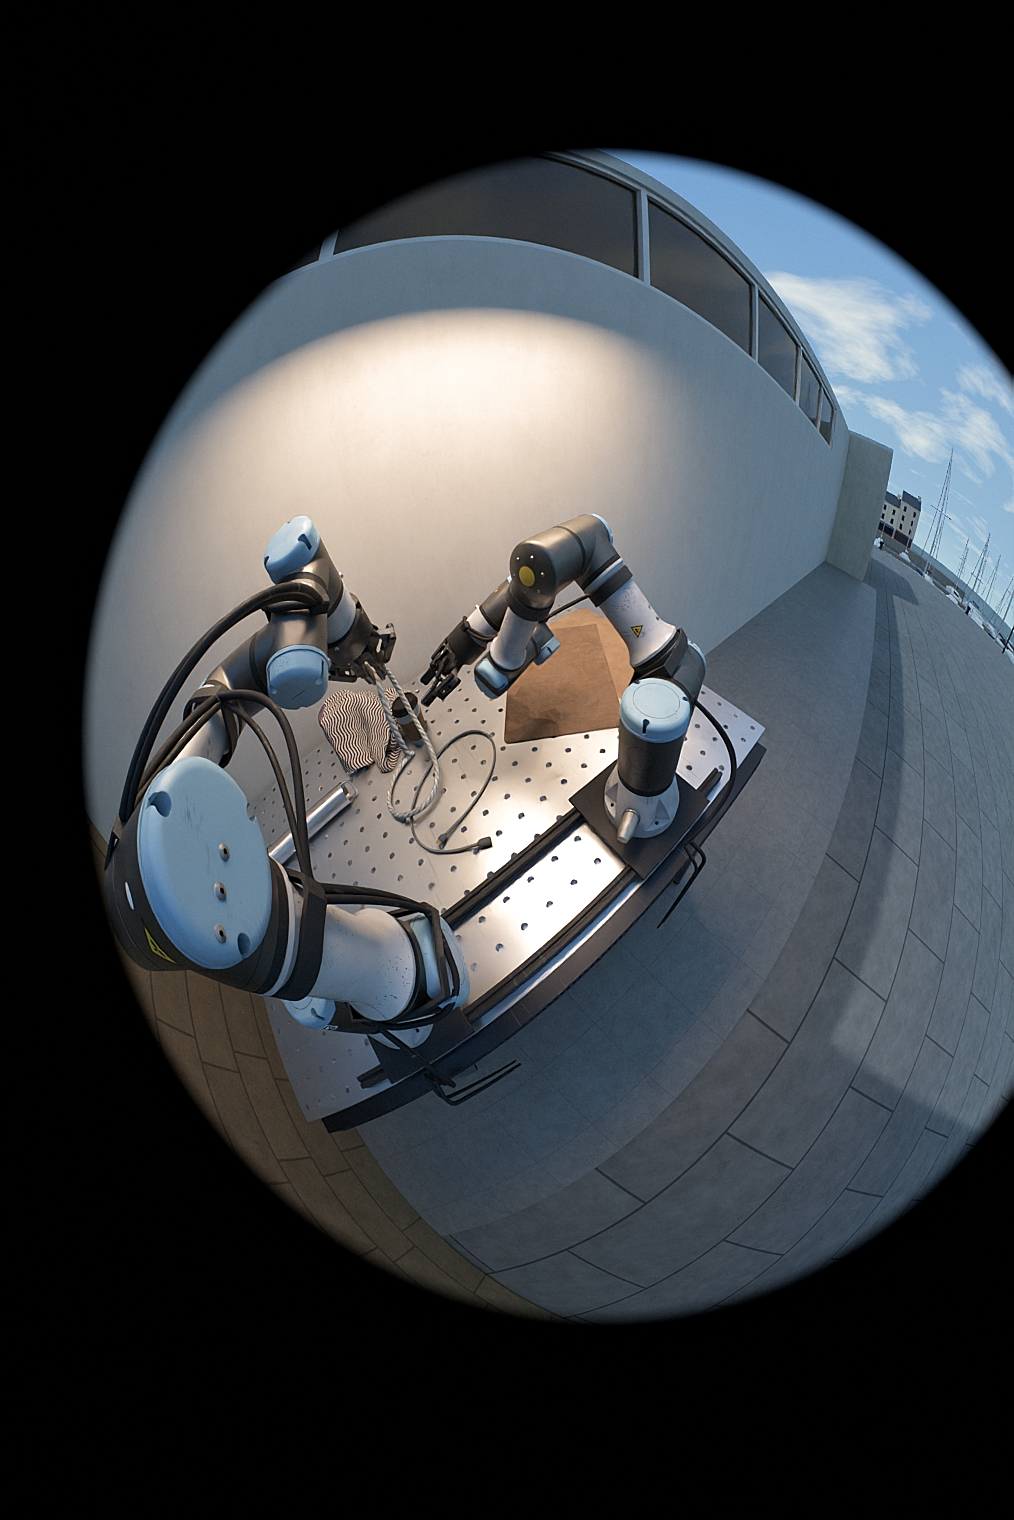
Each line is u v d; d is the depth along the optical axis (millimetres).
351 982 116
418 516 620
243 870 55
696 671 453
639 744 371
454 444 565
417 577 713
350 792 550
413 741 628
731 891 1281
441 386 430
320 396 225
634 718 358
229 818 55
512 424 632
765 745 1844
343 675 346
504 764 609
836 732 1917
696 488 1328
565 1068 818
